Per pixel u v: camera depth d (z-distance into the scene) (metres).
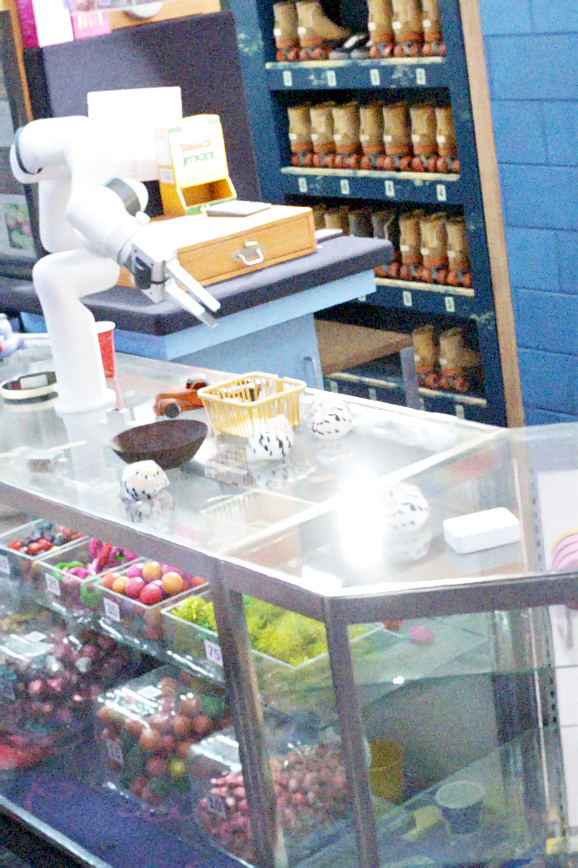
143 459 2.825
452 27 5.137
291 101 6.026
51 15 4.052
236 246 3.910
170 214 4.241
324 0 6.051
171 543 2.533
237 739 2.559
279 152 6.027
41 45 4.044
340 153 5.789
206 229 3.939
